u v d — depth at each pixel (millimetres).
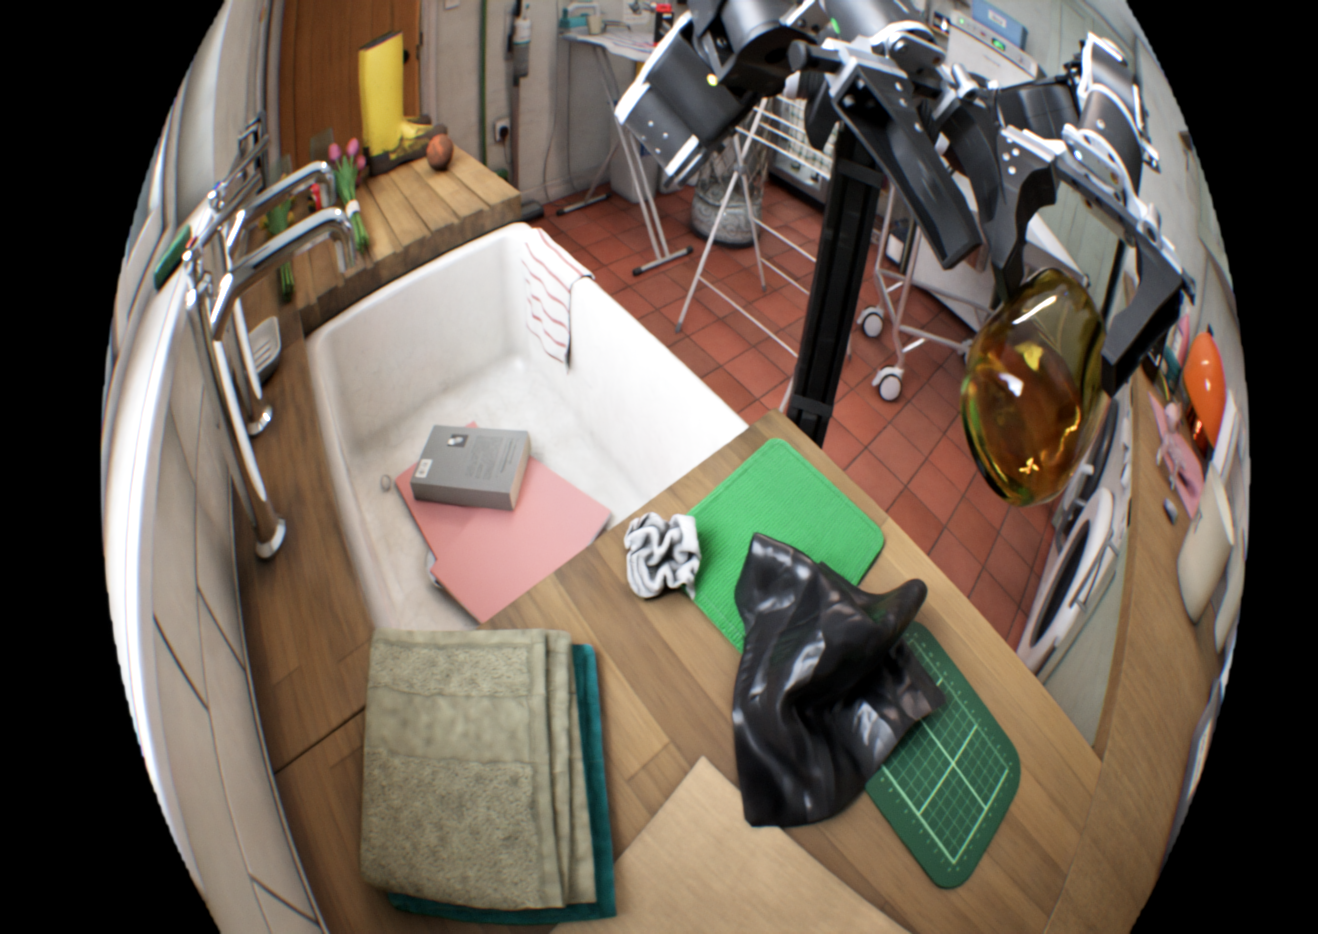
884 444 1993
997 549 1723
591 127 2953
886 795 333
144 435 155
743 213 2698
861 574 450
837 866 304
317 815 267
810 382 752
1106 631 562
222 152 512
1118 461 986
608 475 859
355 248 361
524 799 290
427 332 833
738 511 480
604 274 2516
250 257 277
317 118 1594
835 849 312
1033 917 246
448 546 730
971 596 1592
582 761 319
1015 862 285
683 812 322
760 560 394
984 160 239
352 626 370
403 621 659
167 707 118
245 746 240
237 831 157
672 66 357
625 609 417
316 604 373
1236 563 289
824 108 523
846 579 445
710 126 378
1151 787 274
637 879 292
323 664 343
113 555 93
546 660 354
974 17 1849
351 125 1679
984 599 1586
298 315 627
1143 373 881
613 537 456
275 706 306
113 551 94
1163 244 138
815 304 687
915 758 350
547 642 363
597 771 330
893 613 353
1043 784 324
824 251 644
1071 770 326
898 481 1882
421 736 301
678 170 429
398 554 731
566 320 818
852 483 519
